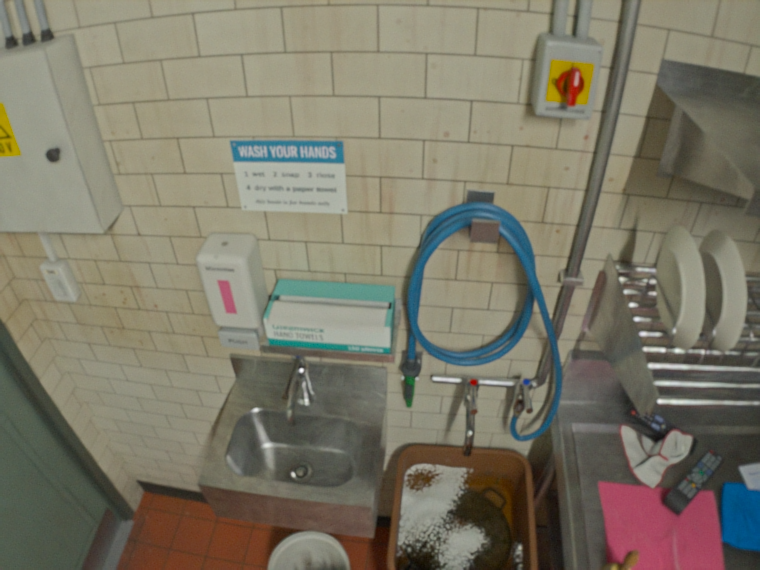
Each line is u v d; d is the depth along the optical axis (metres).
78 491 1.589
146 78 0.846
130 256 1.130
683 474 1.077
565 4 0.669
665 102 0.766
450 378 1.228
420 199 0.954
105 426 1.667
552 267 1.017
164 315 1.246
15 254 1.173
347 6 0.740
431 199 0.951
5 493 1.234
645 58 0.726
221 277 1.008
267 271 1.112
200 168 0.961
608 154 0.811
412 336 1.134
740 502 0.997
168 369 1.390
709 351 0.788
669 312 0.750
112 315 1.273
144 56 0.818
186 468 1.773
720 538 0.945
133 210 1.043
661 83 0.739
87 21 0.778
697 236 0.921
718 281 0.713
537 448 1.432
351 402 1.291
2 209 0.956
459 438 1.435
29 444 1.351
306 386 1.251
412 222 0.989
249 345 1.122
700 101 0.687
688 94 0.707
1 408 1.237
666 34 0.694
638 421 1.158
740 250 0.925
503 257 1.016
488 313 1.117
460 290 1.084
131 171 0.979
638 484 1.070
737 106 0.684
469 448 1.137
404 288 1.099
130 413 1.579
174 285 1.173
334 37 0.775
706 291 0.761
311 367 1.280
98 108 0.891
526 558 1.204
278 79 0.830
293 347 1.036
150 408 1.539
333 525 1.163
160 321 1.262
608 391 1.196
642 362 0.776
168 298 1.204
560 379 1.150
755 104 0.701
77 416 1.545
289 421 1.147
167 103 0.876
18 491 1.289
